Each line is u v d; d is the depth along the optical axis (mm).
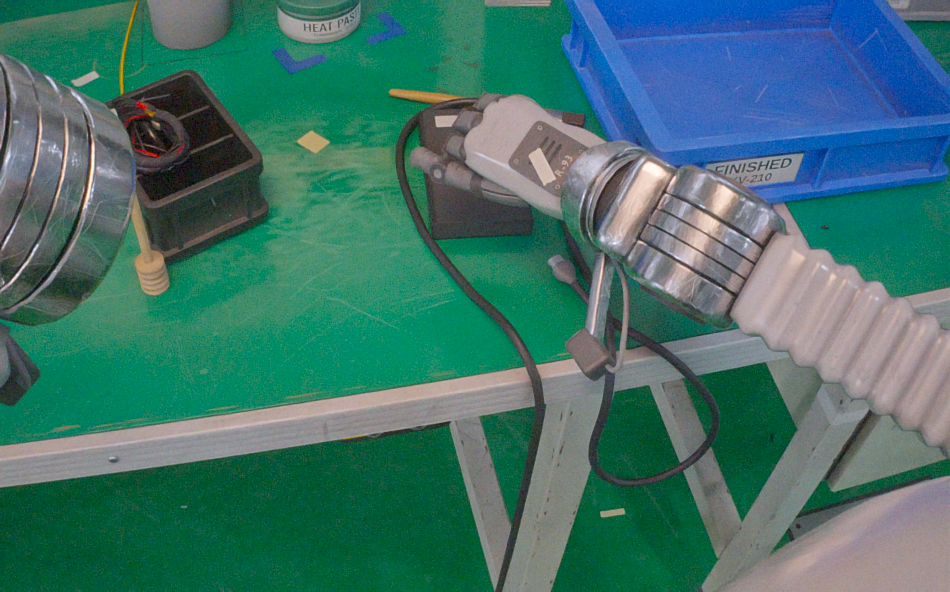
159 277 667
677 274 502
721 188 498
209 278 688
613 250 546
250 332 660
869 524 153
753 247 501
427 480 1492
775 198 754
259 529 1421
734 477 1517
